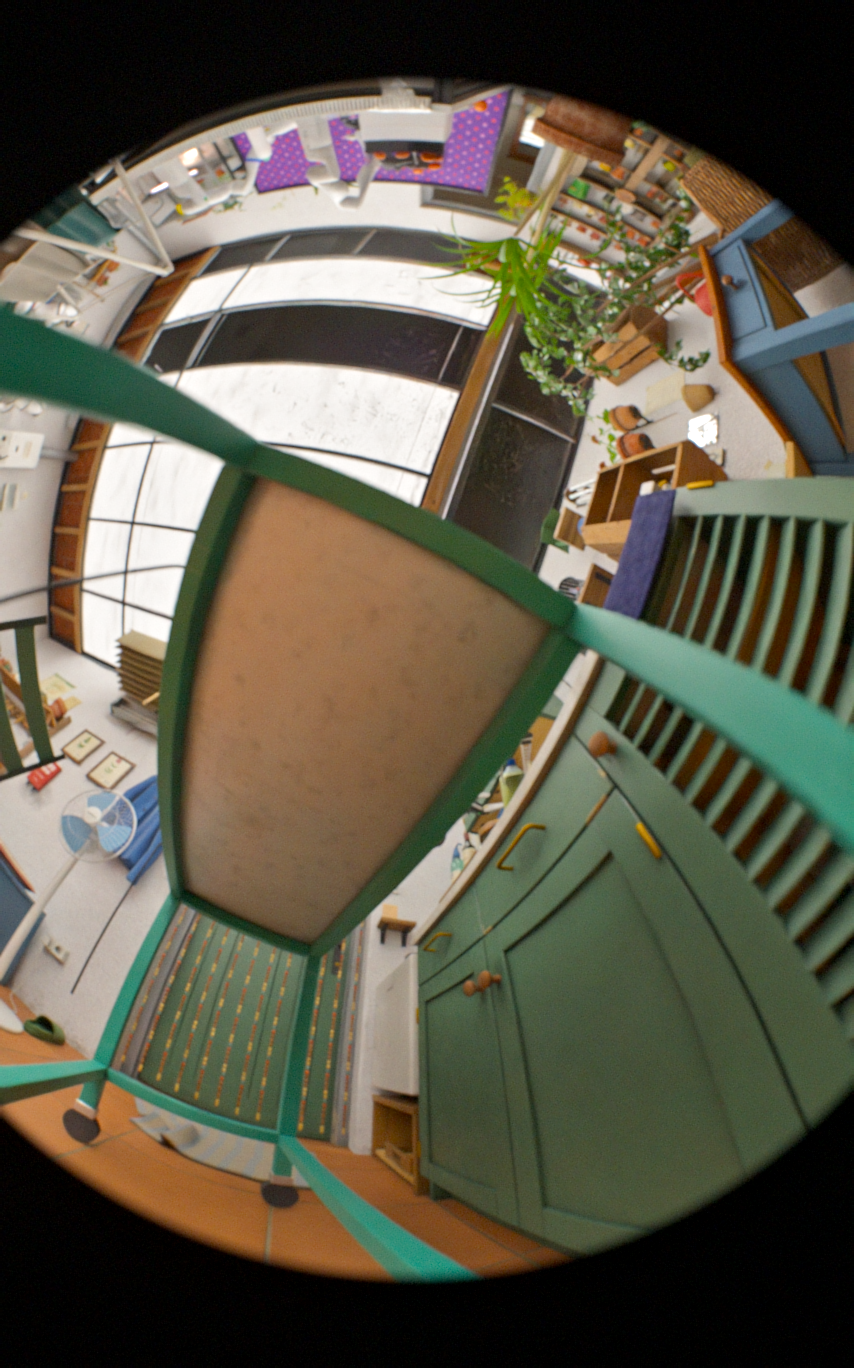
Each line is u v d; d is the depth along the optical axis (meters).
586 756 0.402
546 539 1.400
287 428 1.541
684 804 0.218
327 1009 0.829
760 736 0.077
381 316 1.203
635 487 0.774
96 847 0.630
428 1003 0.513
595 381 1.309
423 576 0.296
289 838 0.424
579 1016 0.189
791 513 0.114
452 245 0.797
